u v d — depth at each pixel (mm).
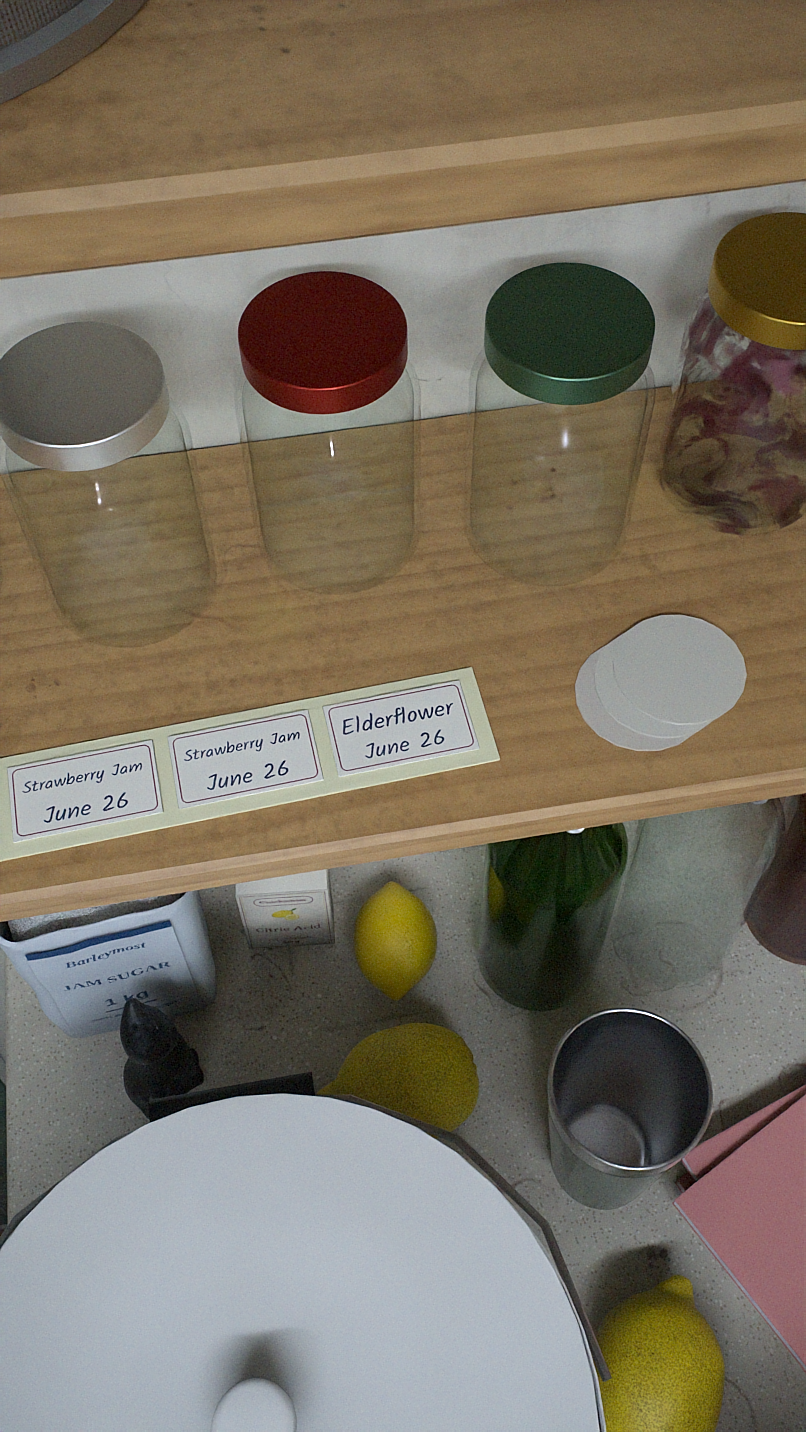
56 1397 573
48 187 277
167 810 539
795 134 292
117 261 289
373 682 573
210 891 982
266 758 550
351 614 591
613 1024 785
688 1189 834
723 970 947
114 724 563
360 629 587
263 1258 600
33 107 290
